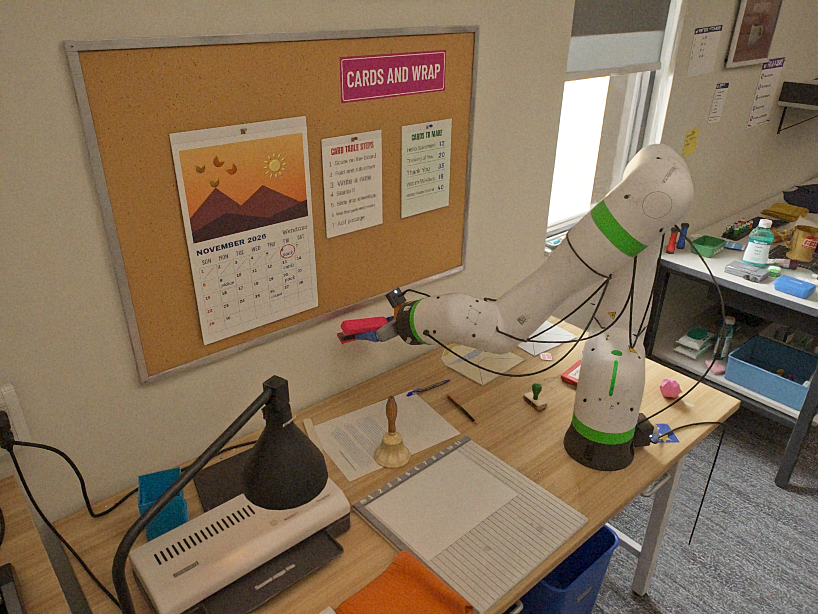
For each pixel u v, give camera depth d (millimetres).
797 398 2269
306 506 1125
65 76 962
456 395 1587
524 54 1616
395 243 1538
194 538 1056
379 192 1440
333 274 1443
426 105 1444
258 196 1237
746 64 2410
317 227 1365
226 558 1025
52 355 1101
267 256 1300
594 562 1662
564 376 1640
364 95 1321
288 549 1096
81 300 1099
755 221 2798
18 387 1082
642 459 1377
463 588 1065
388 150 1418
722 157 2634
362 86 1310
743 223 2685
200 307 1239
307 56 1203
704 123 2415
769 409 2324
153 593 963
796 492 2345
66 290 1077
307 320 1437
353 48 1263
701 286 3002
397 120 1404
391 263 1554
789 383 2274
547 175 1869
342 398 1571
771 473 2436
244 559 1035
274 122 1204
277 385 805
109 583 1079
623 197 1114
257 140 1193
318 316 1455
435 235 1623
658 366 1718
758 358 2589
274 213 1275
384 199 1463
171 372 1251
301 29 1188
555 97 1762
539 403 1530
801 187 3292
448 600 1018
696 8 2081
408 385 1625
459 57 1458
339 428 1463
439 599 1034
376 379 1649
